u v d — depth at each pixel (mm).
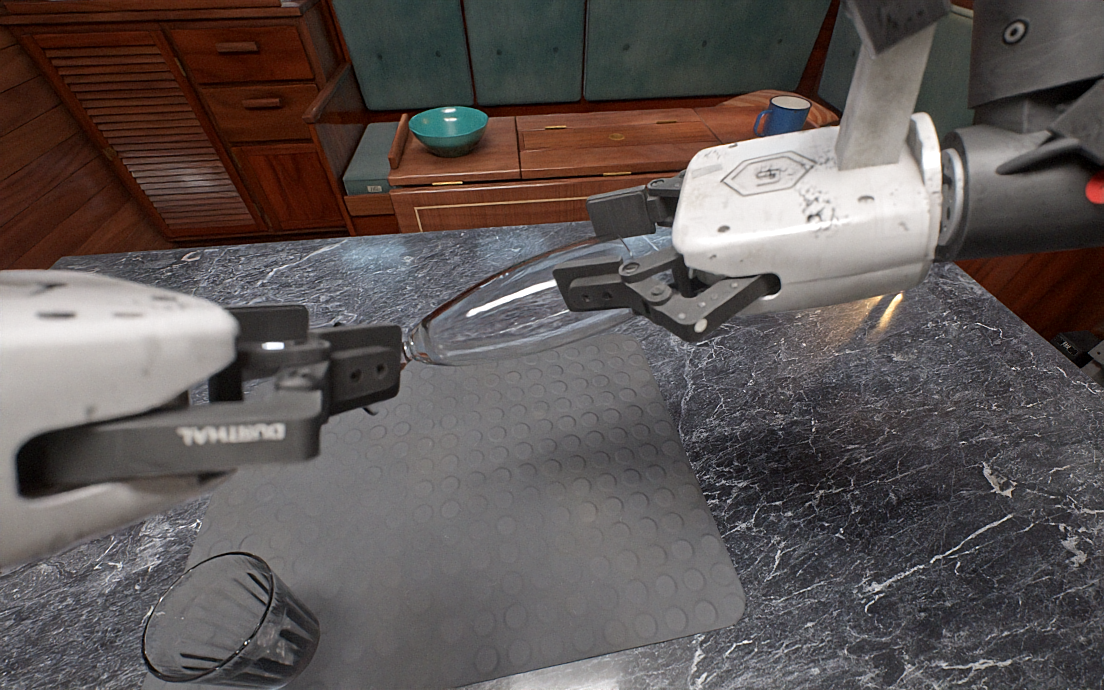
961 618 405
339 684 371
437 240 821
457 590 419
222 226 1958
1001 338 643
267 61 1555
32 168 1474
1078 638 394
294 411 112
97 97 1576
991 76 178
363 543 449
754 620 405
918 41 159
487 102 2005
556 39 1840
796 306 212
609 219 298
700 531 455
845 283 196
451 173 973
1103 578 427
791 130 1007
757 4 1818
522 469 503
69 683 376
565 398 570
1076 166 166
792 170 214
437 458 513
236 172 1805
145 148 1708
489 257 784
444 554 441
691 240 205
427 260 779
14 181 1418
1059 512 471
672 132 1113
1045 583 424
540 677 377
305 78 1603
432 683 372
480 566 433
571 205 1028
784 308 214
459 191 975
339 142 1644
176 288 731
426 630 397
